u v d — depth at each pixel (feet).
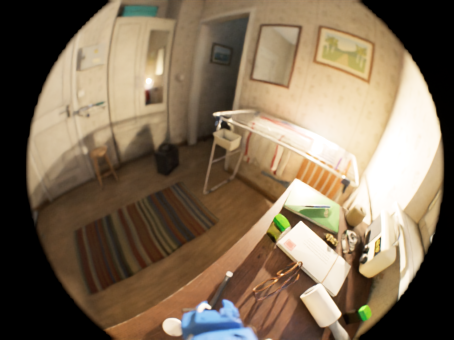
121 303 1.568
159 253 3.079
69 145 2.979
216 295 0.678
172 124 6.827
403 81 1.082
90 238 2.532
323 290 0.607
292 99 3.712
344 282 0.737
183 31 4.248
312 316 0.541
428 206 0.482
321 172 2.537
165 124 6.575
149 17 2.764
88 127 3.483
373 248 0.756
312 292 0.611
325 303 0.517
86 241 2.379
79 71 2.037
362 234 1.177
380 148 2.243
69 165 3.205
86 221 2.894
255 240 1.100
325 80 2.861
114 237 2.958
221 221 4.405
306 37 2.553
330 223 1.269
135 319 0.380
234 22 5.439
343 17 1.469
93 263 2.006
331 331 0.376
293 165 3.214
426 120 0.517
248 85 4.441
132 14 2.174
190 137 7.803
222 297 0.687
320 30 2.147
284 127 3.460
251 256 0.976
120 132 4.877
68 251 1.720
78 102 2.656
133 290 2.016
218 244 3.730
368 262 0.695
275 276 0.847
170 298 0.604
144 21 2.764
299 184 1.831
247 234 1.140
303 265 0.886
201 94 7.087
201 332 0.254
